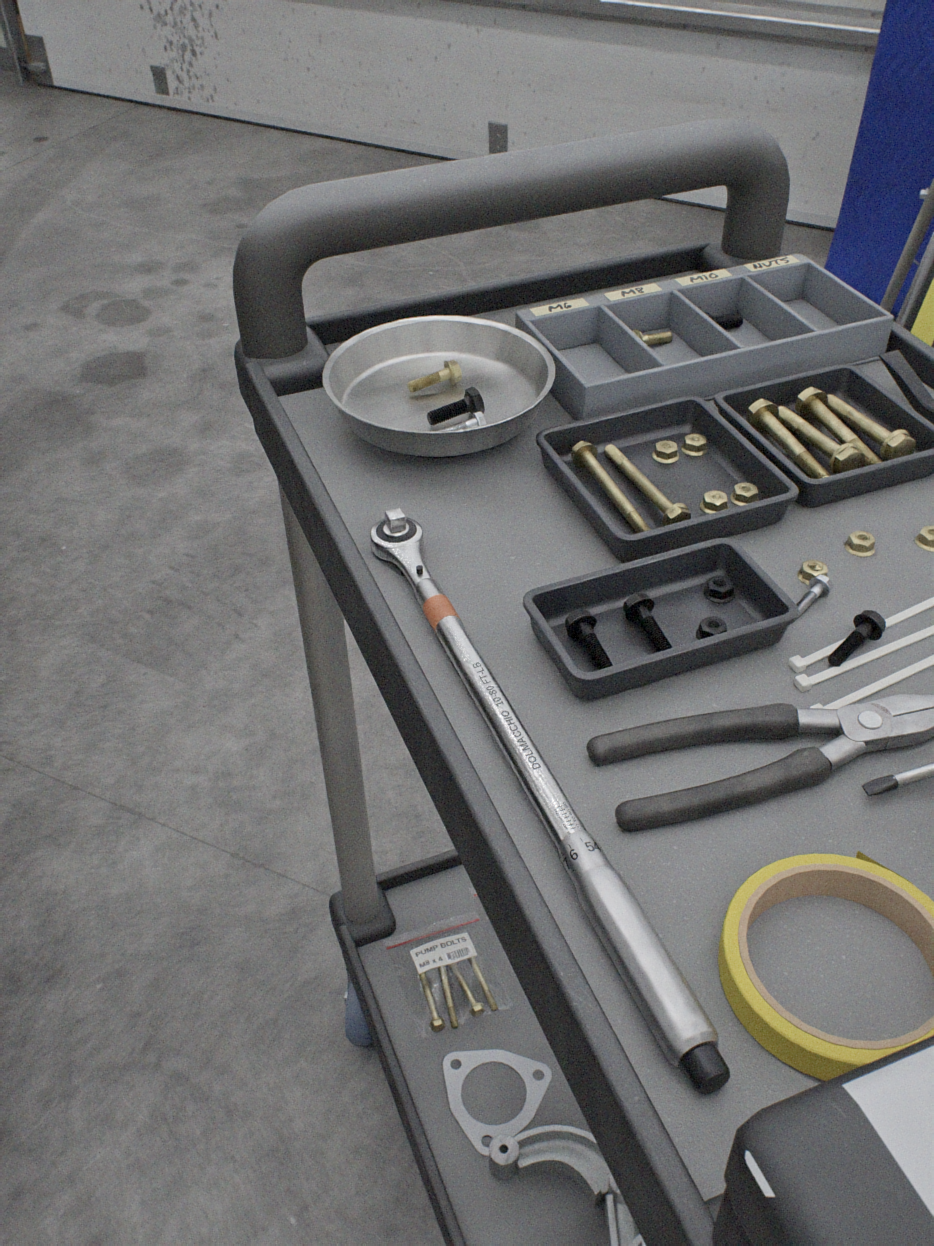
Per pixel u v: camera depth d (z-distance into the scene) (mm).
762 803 526
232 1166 1250
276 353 804
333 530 656
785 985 457
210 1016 1384
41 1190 1235
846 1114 311
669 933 476
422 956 1223
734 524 665
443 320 804
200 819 1610
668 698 577
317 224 759
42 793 1651
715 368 774
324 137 3665
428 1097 1132
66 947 1460
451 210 787
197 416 2416
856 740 536
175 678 1824
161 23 3716
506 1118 1114
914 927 467
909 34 2366
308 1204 1218
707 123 842
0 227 3188
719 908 484
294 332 802
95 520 2147
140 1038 1364
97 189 3383
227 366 2573
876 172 2525
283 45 3539
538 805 512
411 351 810
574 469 724
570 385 764
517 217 813
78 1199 1227
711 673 590
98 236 3127
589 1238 1031
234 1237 1195
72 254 3043
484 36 3201
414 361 808
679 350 836
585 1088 440
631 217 3146
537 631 601
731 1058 434
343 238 770
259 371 794
